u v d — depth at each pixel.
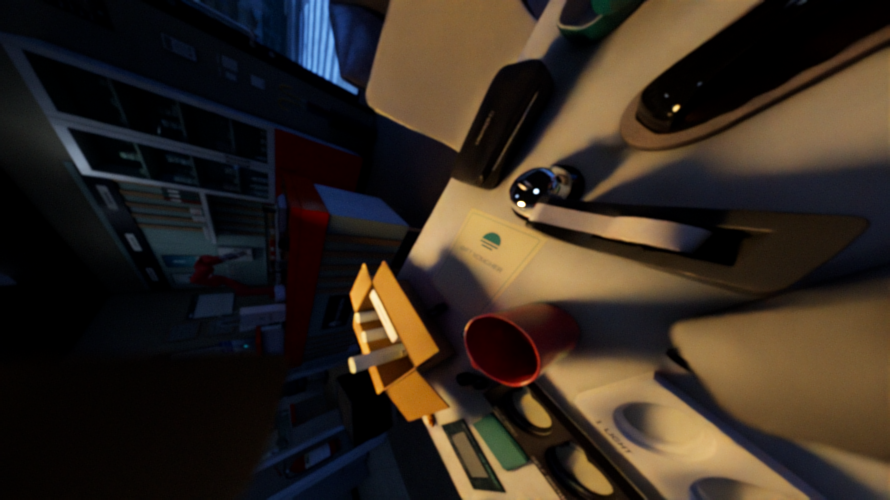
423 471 1.870
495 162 0.252
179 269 2.721
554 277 0.235
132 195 1.982
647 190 0.176
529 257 0.256
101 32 1.360
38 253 1.814
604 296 0.201
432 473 1.763
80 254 2.179
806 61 0.115
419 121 0.621
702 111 0.142
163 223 2.270
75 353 2.047
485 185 0.276
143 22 1.395
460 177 0.280
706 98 0.139
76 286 2.159
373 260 1.547
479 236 0.315
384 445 2.520
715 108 0.138
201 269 1.476
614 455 0.200
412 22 0.465
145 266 2.497
